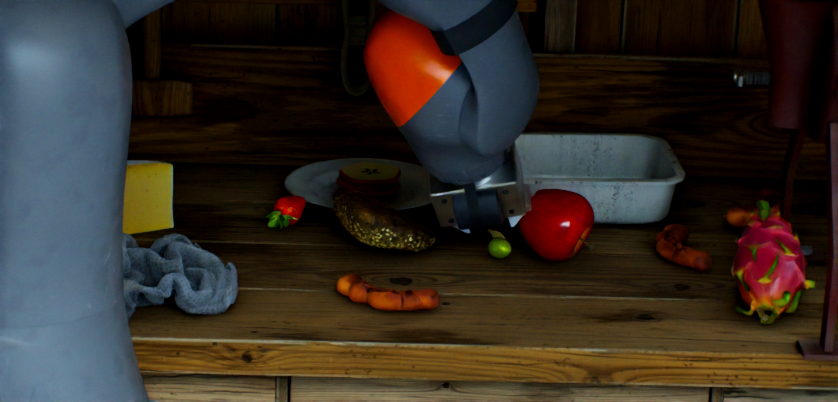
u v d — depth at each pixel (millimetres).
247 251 2412
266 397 2247
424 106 2125
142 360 2184
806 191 2673
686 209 2595
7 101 1681
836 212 2163
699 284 2364
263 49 2642
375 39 2134
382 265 2386
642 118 2677
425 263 2396
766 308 2248
